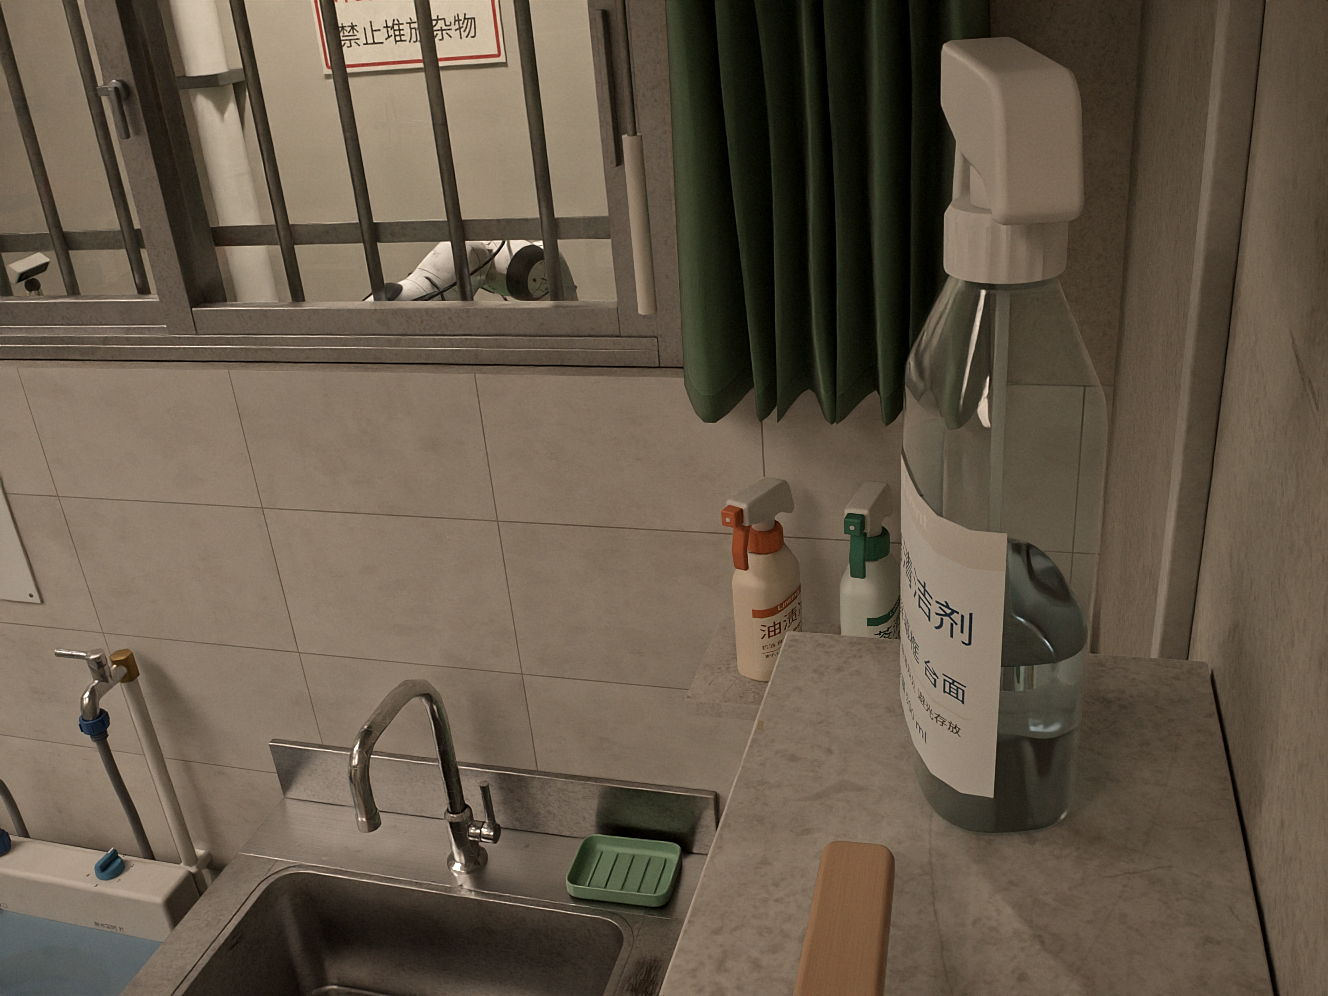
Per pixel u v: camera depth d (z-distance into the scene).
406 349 1.275
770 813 0.430
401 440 1.299
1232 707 0.443
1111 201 1.003
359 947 1.496
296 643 1.475
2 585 1.569
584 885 1.395
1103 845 0.401
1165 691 0.475
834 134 0.935
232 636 1.499
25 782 1.753
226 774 1.619
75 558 1.515
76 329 1.427
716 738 1.364
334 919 1.484
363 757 1.188
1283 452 0.380
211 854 1.706
